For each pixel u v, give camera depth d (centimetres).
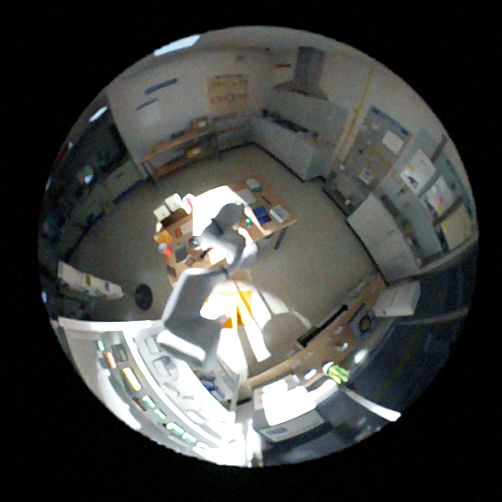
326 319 130.8
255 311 148.1
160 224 102.9
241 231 103.2
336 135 153.8
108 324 25.4
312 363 90.4
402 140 62.2
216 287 156.7
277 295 156.6
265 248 179.7
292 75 106.3
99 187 139.2
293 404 42.0
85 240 162.0
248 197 117.0
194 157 229.8
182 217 104.9
